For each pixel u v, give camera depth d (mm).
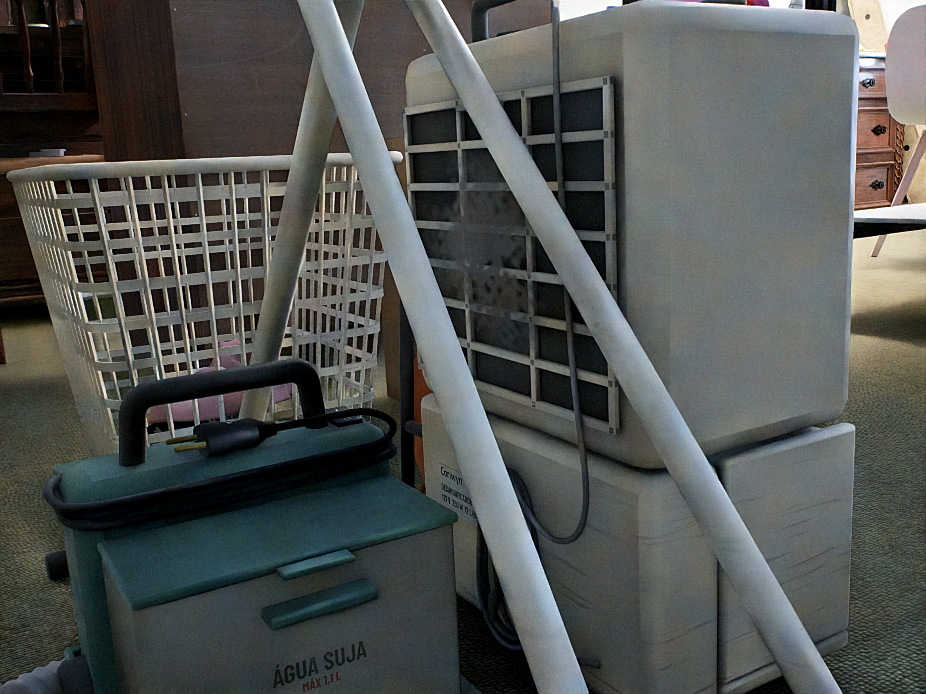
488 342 693
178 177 1715
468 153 680
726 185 563
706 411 582
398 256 466
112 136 1947
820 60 591
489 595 703
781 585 646
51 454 1394
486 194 657
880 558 913
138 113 1816
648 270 546
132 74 1808
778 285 600
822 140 602
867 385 1564
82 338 1048
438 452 795
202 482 540
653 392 479
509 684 725
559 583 664
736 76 554
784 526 638
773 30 565
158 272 1869
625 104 535
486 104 551
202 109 1686
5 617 877
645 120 530
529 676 735
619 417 579
